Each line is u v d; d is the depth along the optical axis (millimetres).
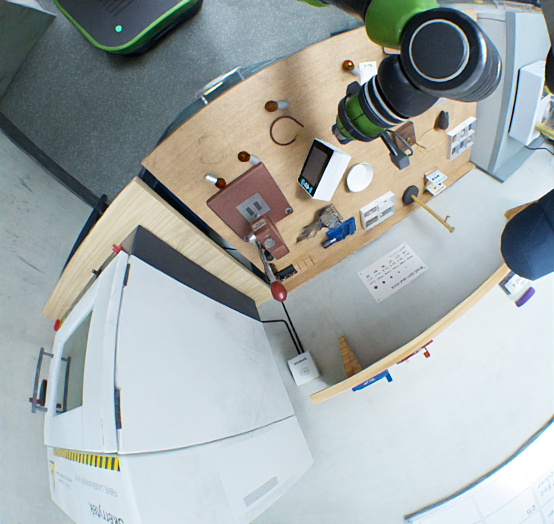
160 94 727
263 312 787
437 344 466
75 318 289
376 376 349
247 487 198
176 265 421
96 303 251
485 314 427
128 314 244
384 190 600
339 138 291
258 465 249
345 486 358
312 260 698
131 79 617
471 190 613
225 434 252
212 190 420
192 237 461
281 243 421
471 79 76
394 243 682
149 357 235
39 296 437
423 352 352
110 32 326
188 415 225
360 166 500
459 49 68
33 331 365
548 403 198
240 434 277
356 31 254
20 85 320
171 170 355
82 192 814
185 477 150
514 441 209
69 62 409
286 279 753
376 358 531
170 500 114
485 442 257
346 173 507
